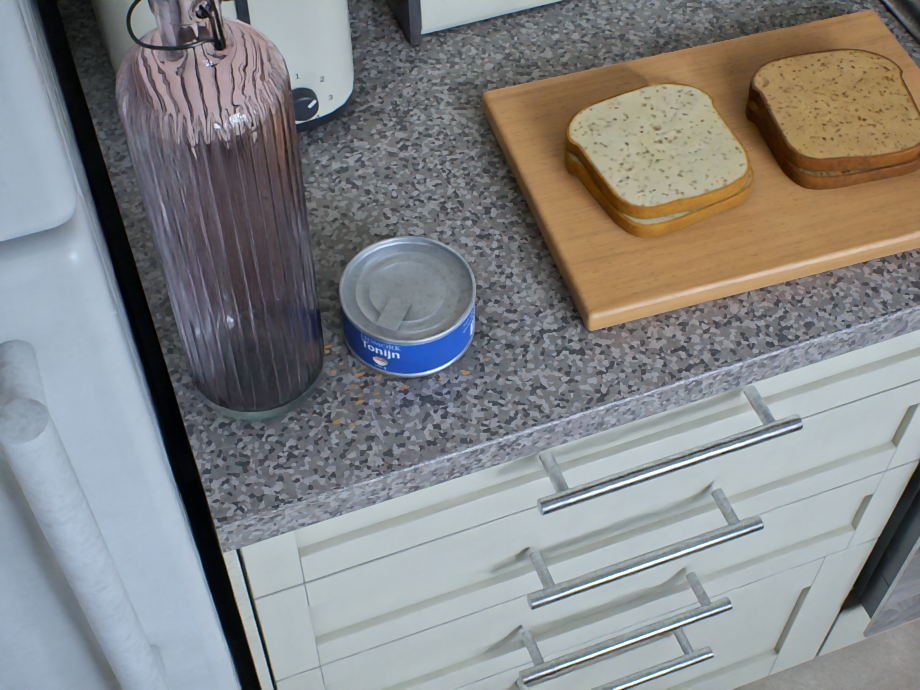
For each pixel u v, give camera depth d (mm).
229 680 869
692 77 977
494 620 1116
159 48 595
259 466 795
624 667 1345
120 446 627
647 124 914
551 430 821
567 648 1229
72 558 574
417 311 821
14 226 498
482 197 928
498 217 916
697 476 1043
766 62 955
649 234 879
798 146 903
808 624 1427
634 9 1050
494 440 807
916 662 1691
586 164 898
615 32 1033
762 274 867
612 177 883
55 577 693
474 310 844
